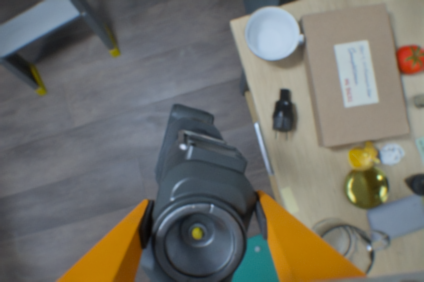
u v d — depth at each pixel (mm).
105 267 115
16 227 1660
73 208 1647
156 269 159
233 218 151
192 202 151
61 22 1376
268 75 751
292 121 728
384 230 723
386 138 739
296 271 104
